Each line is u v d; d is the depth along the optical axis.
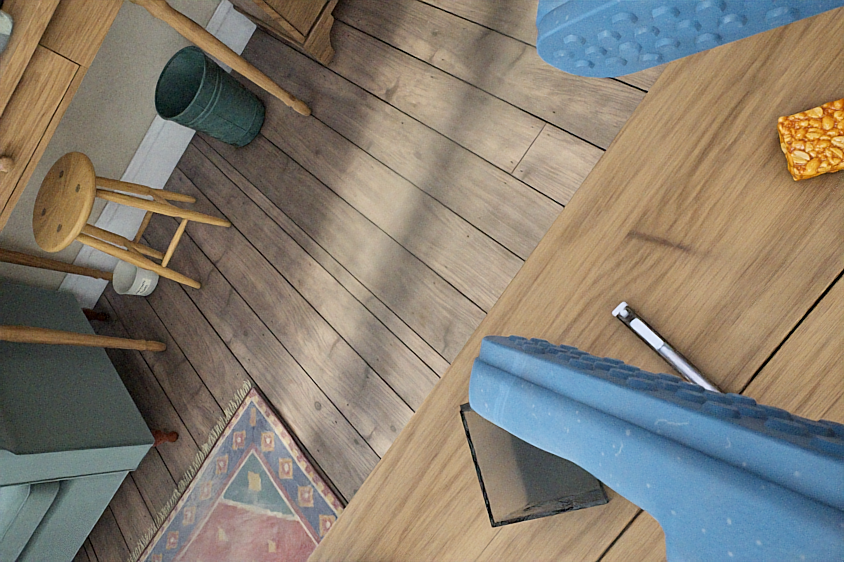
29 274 1.914
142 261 1.628
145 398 1.851
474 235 1.303
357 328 1.432
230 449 1.581
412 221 1.408
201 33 1.322
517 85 1.323
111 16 1.180
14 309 1.710
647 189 0.390
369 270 1.450
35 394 1.452
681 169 0.380
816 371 0.318
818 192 0.335
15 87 1.105
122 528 1.776
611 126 1.177
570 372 0.058
